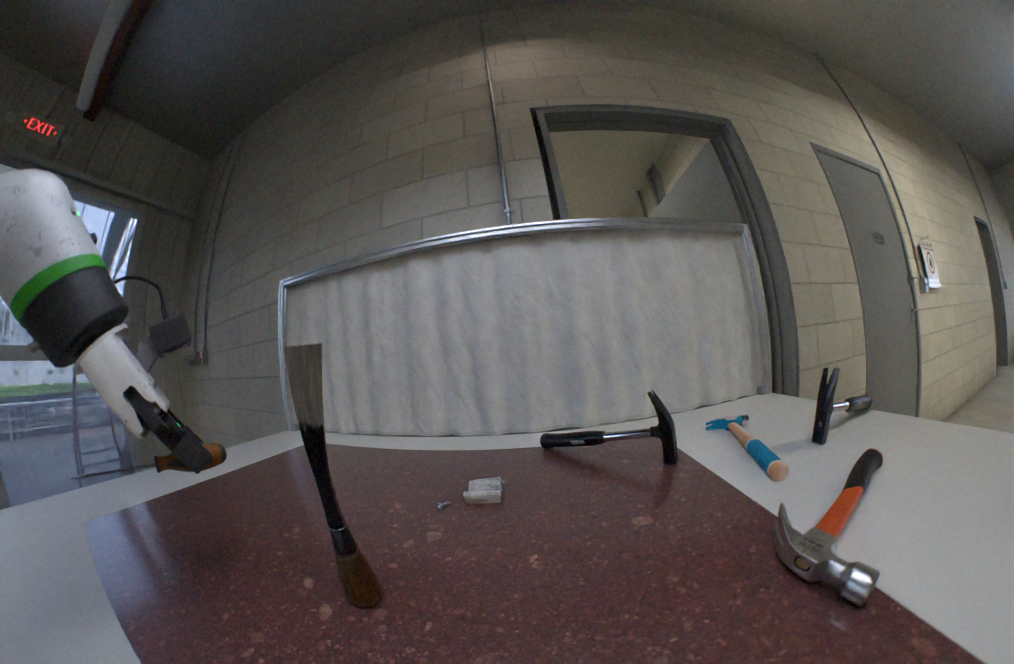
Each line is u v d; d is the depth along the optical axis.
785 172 0.753
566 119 1.013
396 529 0.325
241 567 0.165
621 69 0.913
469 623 0.162
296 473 0.490
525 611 0.174
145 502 0.182
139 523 0.133
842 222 0.669
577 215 3.823
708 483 0.322
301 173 1.217
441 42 1.103
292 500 0.365
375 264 0.905
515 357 0.832
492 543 0.295
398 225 1.070
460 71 1.062
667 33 0.847
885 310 0.593
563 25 0.969
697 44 0.811
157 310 1.286
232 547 0.191
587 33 0.943
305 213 1.183
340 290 0.927
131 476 0.228
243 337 1.255
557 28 0.975
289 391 0.921
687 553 0.198
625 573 0.201
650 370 0.791
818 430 0.275
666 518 0.276
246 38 0.654
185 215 1.426
